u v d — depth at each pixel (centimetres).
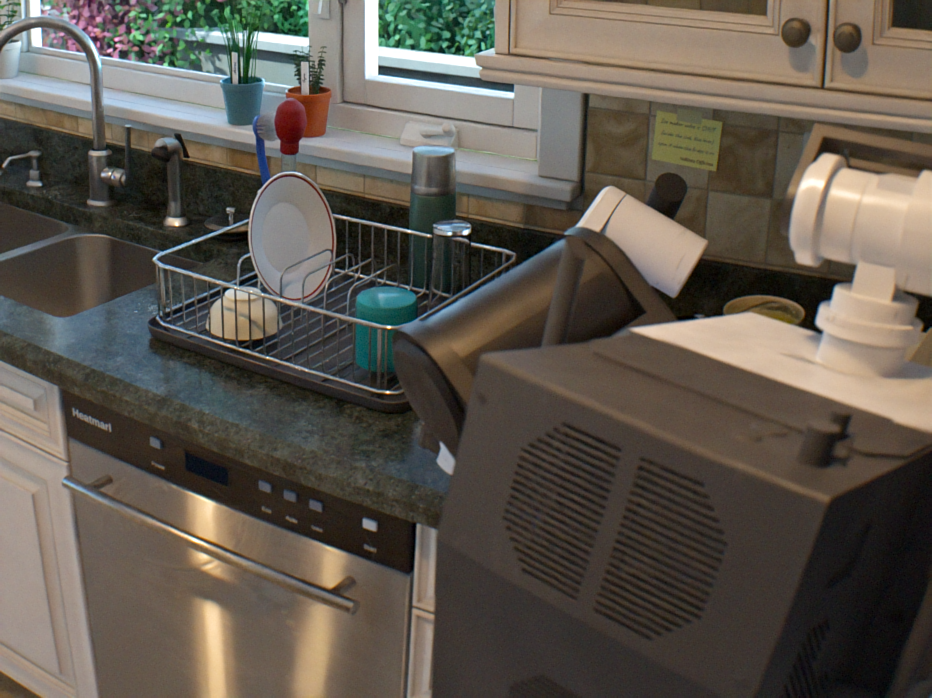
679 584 42.9
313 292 180.7
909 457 43.4
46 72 265.1
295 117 196.3
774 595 39.2
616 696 44.8
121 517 163.7
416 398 73.9
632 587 44.7
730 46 131.3
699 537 42.7
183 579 157.6
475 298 73.5
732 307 159.4
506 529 51.0
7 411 177.4
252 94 219.8
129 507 154.4
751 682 38.8
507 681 50.9
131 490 161.3
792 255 161.3
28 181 248.3
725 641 40.4
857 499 40.2
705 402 50.1
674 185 114.4
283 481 142.6
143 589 163.6
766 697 39.4
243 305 166.6
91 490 158.7
